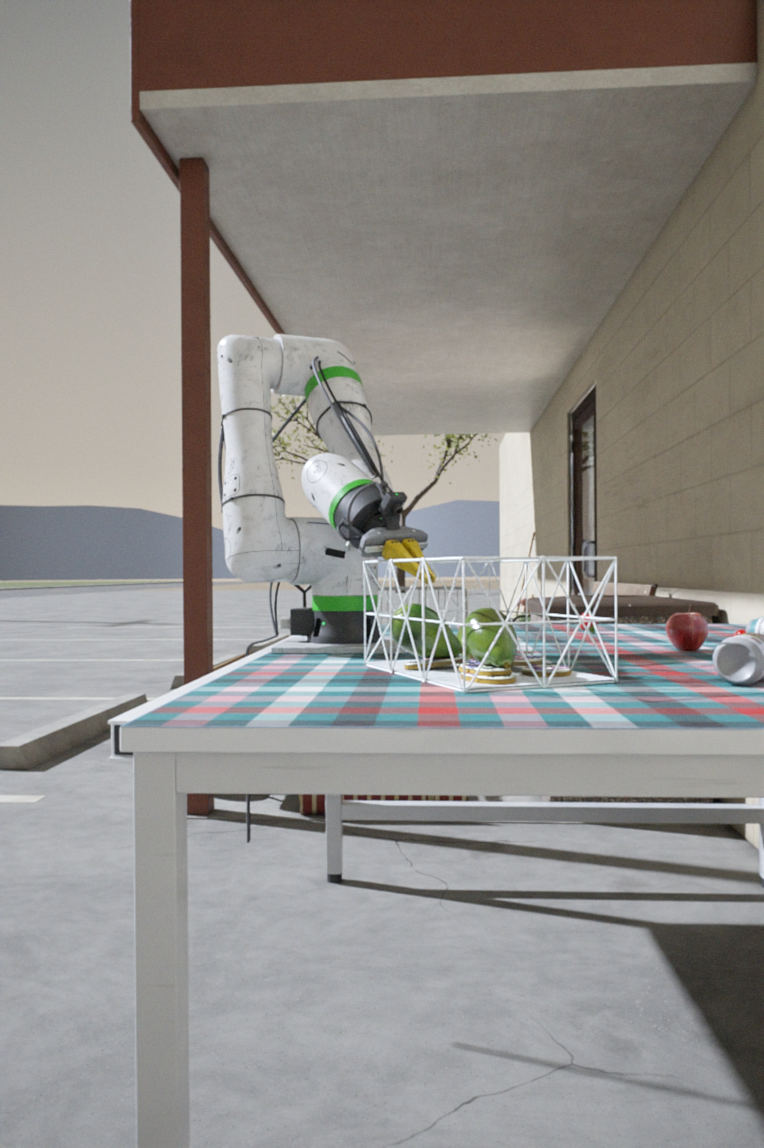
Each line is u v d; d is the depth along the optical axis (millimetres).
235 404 1707
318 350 1782
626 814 2420
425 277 4451
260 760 874
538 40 2730
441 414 8328
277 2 2788
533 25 2731
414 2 2757
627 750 842
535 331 5468
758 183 2683
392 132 2981
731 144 2926
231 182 3353
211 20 2803
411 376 6701
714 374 3123
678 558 3610
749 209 2762
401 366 6373
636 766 851
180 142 3039
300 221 3730
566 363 6318
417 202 3547
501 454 13703
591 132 2991
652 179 3354
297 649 1630
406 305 4916
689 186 3415
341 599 1687
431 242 3979
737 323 2880
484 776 860
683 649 1636
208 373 3199
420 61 2757
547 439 7915
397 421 8698
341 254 4121
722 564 3050
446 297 4778
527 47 2733
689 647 1628
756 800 2737
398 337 5585
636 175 3319
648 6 2706
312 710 963
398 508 1352
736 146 2878
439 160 3186
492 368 6457
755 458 2725
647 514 4141
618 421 4792
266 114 2858
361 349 5879
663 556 3851
